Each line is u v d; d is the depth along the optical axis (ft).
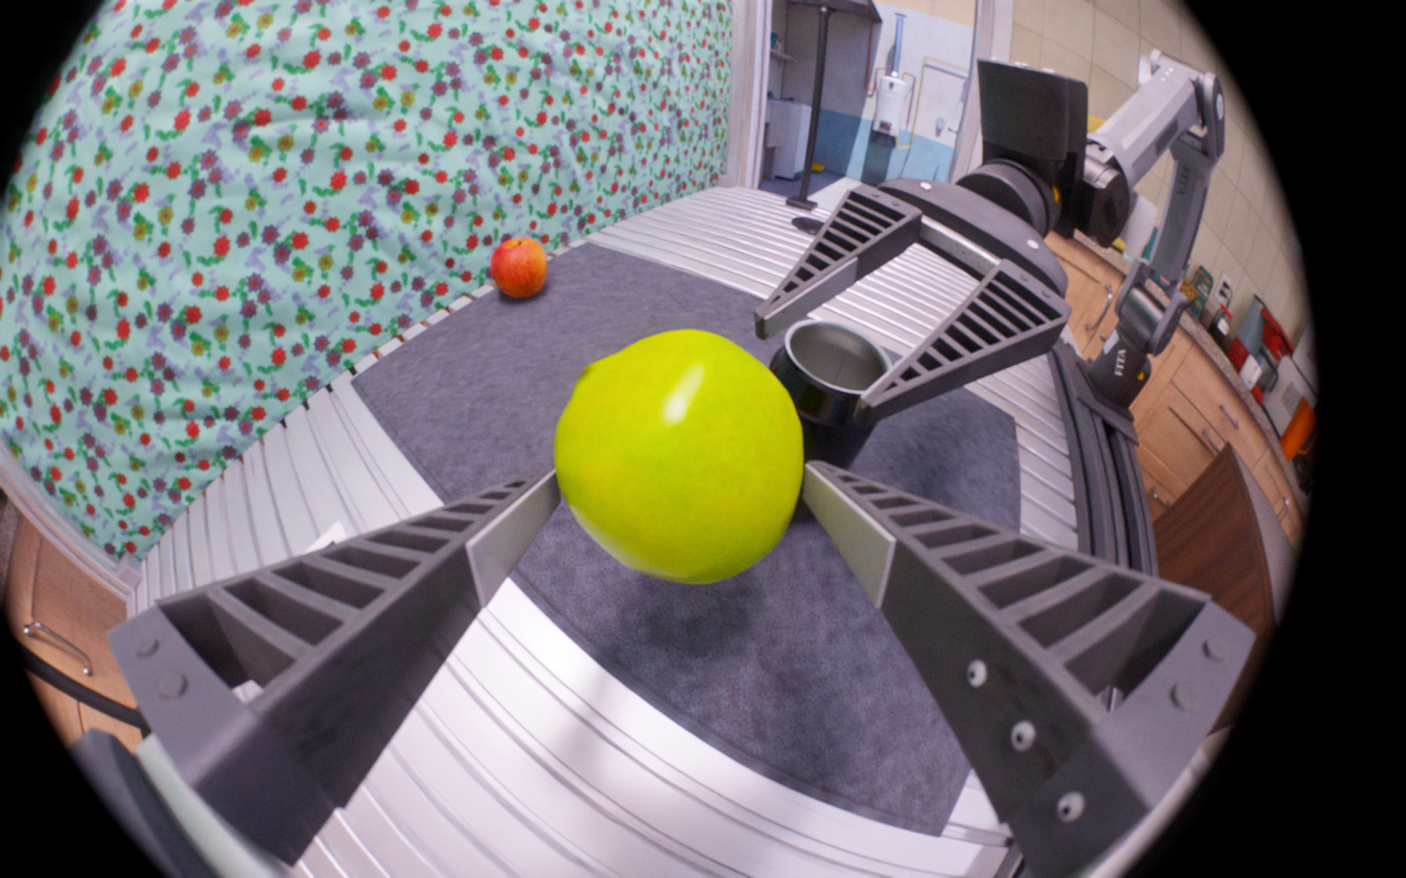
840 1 1.265
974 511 0.745
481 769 0.456
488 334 1.276
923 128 10.399
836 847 0.301
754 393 0.277
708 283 1.494
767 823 0.383
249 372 0.852
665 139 1.987
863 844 0.290
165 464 0.604
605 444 0.264
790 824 0.355
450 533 0.204
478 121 1.138
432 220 1.223
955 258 0.451
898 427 0.955
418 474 0.883
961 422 0.958
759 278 1.563
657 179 2.123
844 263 0.421
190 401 0.669
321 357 1.084
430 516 0.230
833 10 8.927
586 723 0.519
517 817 0.376
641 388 0.271
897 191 0.478
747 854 0.322
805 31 10.462
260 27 0.325
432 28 0.766
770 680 0.551
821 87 1.760
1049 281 0.311
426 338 1.279
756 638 0.610
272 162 0.637
